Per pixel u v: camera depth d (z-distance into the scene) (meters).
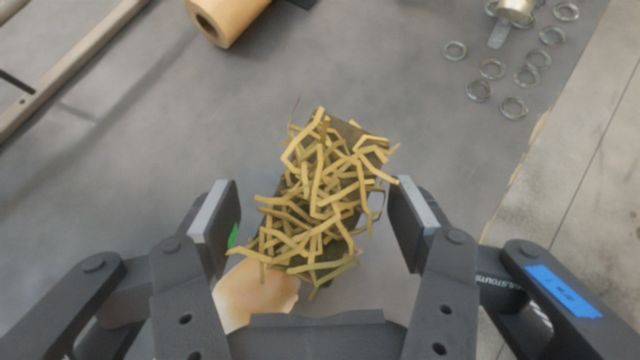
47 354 0.057
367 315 0.065
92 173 0.359
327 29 0.400
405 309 0.288
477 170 0.325
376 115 0.355
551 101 0.344
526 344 0.076
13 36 0.438
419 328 0.055
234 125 0.365
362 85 0.369
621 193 1.156
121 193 0.348
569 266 1.089
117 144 0.369
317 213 0.107
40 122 0.387
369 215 0.118
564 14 0.380
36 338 0.059
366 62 0.379
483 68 0.360
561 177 1.191
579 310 0.063
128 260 0.084
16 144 0.379
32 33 0.438
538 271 0.072
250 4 0.364
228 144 0.357
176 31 0.419
